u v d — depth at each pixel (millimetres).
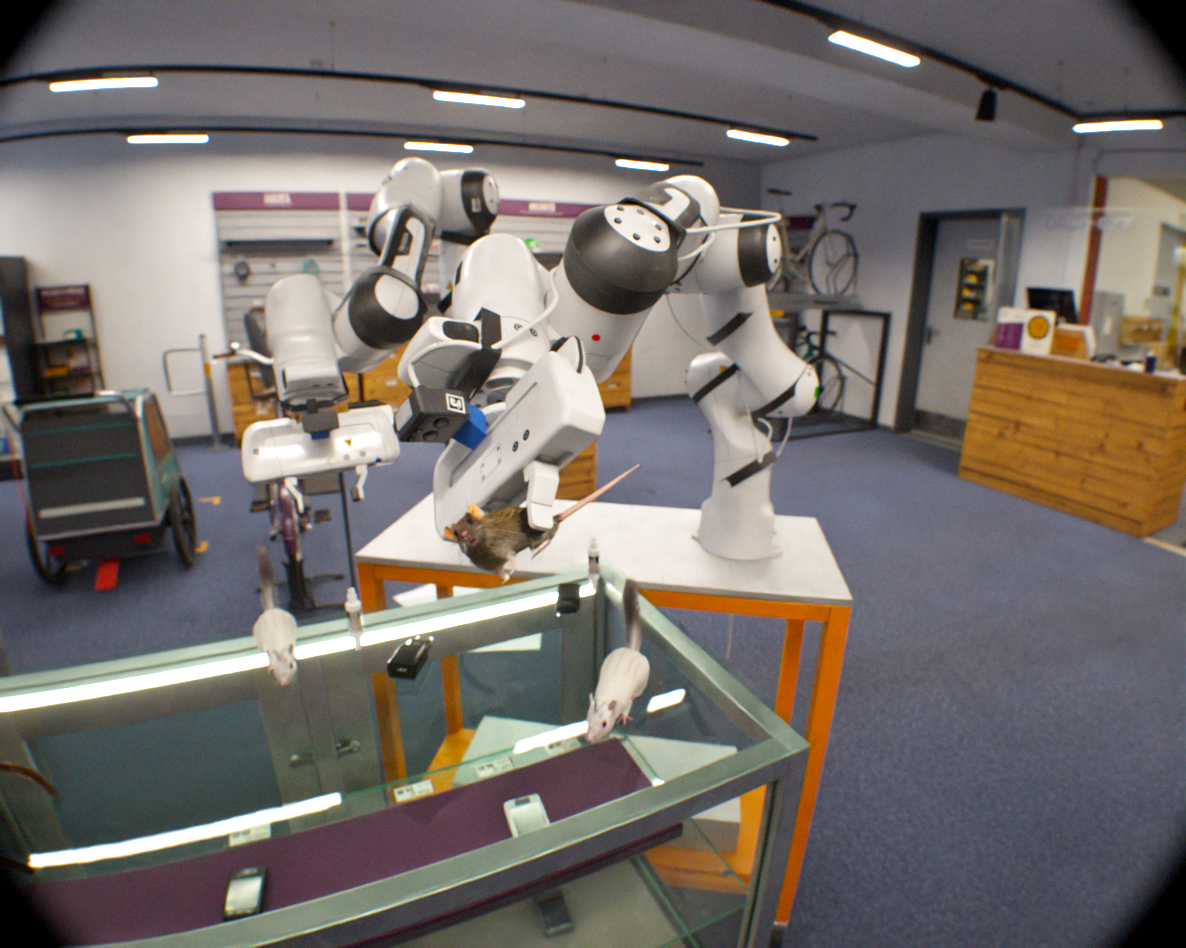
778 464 5102
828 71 3151
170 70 2854
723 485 1195
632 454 5344
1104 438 3755
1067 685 2238
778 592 1080
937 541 3603
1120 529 3723
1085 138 4146
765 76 3308
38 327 4702
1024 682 2275
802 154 6711
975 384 4572
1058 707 2117
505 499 499
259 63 3692
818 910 1422
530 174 6229
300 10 2375
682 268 732
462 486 514
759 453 1159
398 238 877
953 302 5645
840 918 1396
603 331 557
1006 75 3591
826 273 6738
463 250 1180
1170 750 1828
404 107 4981
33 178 4379
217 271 5241
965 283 9638
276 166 5219
